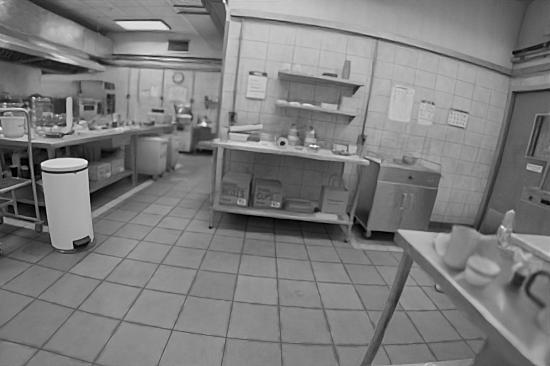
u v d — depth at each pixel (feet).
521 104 8.569
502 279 1.689
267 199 8.549
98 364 3.190
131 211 8.779
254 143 8.478
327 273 6.554
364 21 8.568
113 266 5.604
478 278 1.538
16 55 12.410
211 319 4.561
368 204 8.682
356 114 8.589
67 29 14.747
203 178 14.378
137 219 8.234
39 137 6.832
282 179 10.140
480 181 10.147
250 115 9.501
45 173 5.208
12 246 5.410
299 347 4.146
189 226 8.293
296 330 4.537
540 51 7.464
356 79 9.135
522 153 8.484
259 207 8.619
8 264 4.757
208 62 21.117
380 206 8.385
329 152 8.609
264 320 4.712
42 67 14.891
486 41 8.582
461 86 9.106
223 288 5.507
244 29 8.688
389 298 2.605
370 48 8.826
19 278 4.448
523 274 1.521
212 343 4.021
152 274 5.594
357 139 9.720
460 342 4.276
